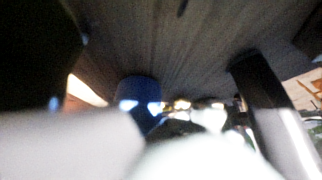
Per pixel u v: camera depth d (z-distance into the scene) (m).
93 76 0.109
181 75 0.118
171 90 0.163
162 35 0.065
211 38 0.069
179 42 0.072
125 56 0.082
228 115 1.936
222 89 0.171
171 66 0.100
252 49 0.079
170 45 0.074
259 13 0.051
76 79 0.112
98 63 0.088
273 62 0.098
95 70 0.098
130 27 0.058
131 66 0.096
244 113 1.568
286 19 0.052
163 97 0.197
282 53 0.083
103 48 0.072
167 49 0.078
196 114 0.051
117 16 0.051
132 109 0.083
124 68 0.098
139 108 0.085
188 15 0.053
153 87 0.107
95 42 0.066
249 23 0.057
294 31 0.060
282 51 0.081
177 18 0.055
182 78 0.125
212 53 0.084
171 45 0.074
